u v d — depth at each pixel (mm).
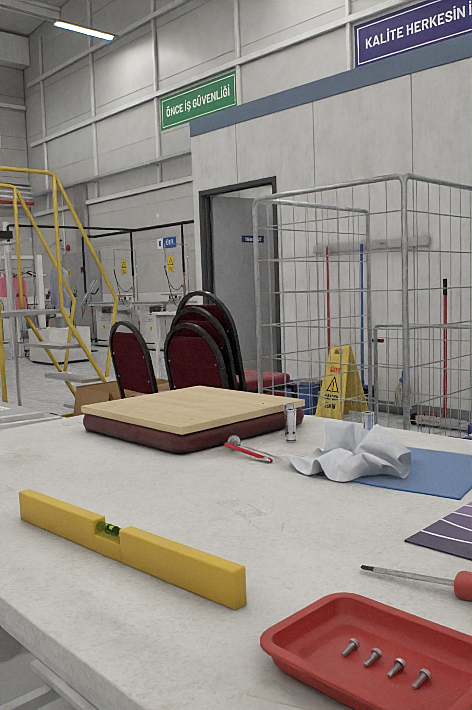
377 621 550
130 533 703
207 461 1136
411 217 5077
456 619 570
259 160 6185
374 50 8624
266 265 7326
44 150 15240
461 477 983
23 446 1289
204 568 625
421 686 468
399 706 417
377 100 5181
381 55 8556
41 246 15954
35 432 1417
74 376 4647
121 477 1054
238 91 10453
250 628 571
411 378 5229
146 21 11999
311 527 808
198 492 964
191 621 586
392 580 653
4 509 911
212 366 3045
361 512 854
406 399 2123
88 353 4423
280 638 520
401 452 957
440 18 7892
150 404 1411
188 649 540
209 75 10909
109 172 12993
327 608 563
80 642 554
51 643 567
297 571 684
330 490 951
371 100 5221
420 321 5117
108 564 716
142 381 3585
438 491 922
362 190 5380
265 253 7306
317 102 5616
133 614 602
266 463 1110
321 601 565
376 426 1016
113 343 3739
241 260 7127
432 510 850
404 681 475
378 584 646
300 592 636
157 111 12052
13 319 5423
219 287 6990
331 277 5710
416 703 448
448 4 7794
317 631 548
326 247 5590
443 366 4741
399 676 482
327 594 629
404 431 1309
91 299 13492
